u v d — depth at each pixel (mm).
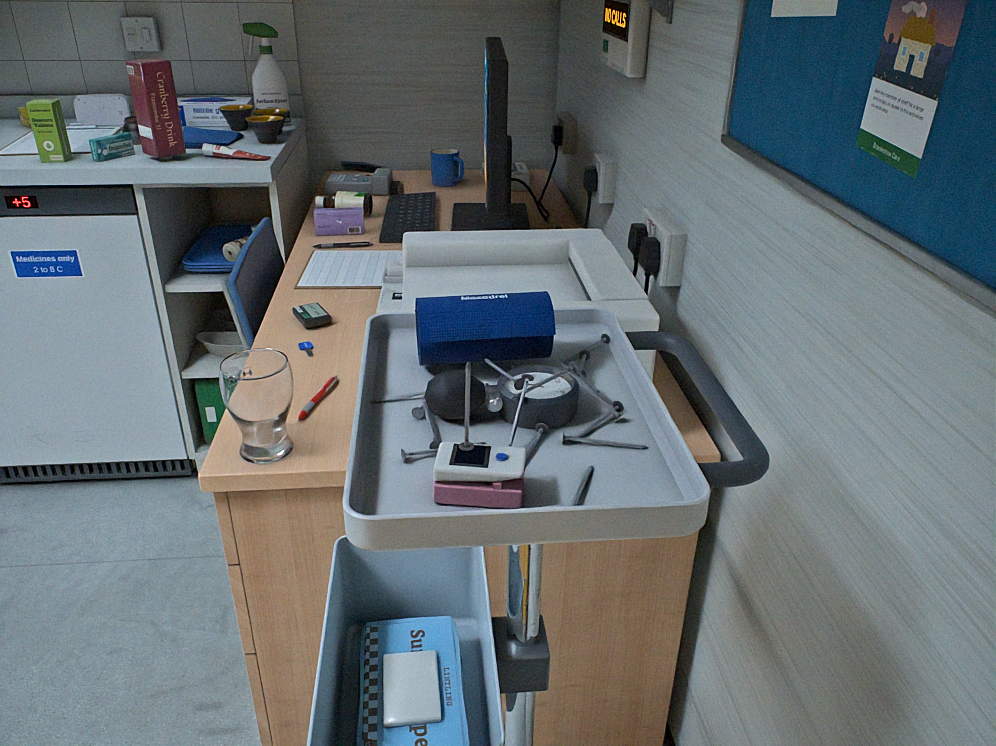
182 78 2249
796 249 868
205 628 1744
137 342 1996
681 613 1194
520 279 1191
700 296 1176
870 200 700
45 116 1725
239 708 1560
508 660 741
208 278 1973
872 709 745
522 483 530
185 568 1913
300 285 1551
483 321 668
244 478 1000
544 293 695
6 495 2160
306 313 1392
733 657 1091
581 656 1218
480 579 868
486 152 1669
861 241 738
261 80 2100
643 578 1154
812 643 860
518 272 1217
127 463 2206
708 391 653
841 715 803
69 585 1857
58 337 1971
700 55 1144
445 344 673
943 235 603
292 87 2286
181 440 2140
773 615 957
